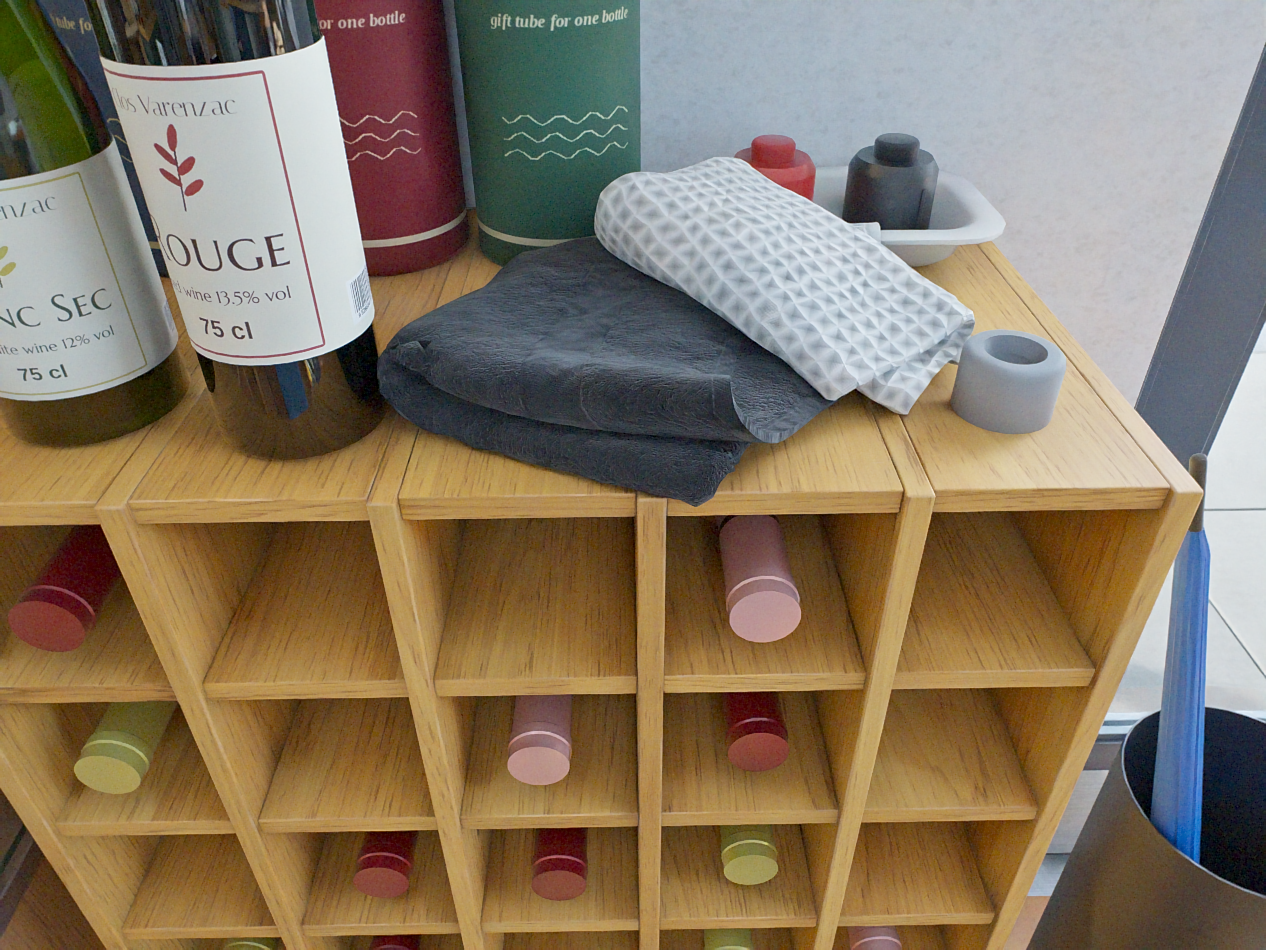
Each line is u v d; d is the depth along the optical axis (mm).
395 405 401
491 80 488
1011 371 393
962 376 412
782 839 605
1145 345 711
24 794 475
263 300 349
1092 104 607
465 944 568
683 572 496
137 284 392
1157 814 786
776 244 431
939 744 535
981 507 381
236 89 308
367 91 486
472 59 491
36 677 439
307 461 394
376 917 565
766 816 503
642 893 538
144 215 523
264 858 512
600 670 440
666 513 381
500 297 435
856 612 457
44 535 492
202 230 333
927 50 586
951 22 577
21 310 363
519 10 462
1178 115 612
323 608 475
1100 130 617
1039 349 412
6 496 375
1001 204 645
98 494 376
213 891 579
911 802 504
